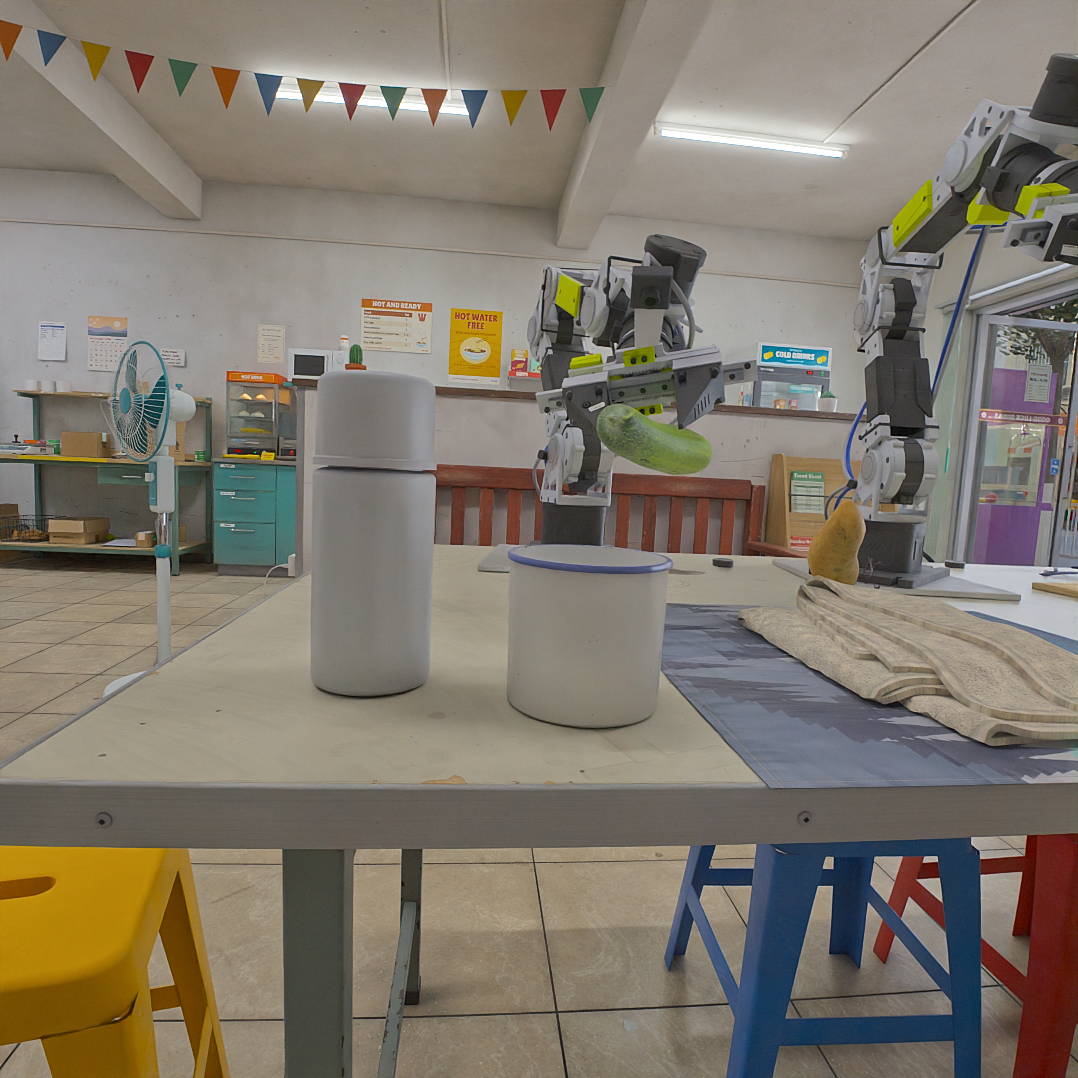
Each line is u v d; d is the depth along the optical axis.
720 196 4.689
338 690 0.338
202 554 5.099
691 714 0.339
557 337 0.931
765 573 0.887
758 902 0.816
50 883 0.606
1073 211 0.496
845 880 1.122
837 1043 0.793
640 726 0.319
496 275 5.102
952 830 0.272
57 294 4.791
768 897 0.794
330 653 0.338
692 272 0.602
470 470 2.599
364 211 4.950
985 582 0.903
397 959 0.862
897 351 0.846
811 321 5.397
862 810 0.266
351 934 0.353
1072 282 3.822
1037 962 0.854
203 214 4.835
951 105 3.369
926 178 4.202
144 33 3.097
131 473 4.399
